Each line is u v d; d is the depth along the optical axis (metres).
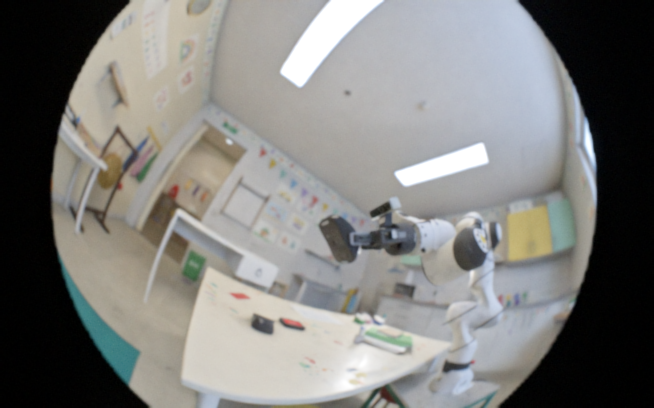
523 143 0.820
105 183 0.548
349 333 0.633
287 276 2.452
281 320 0.494
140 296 0.515
